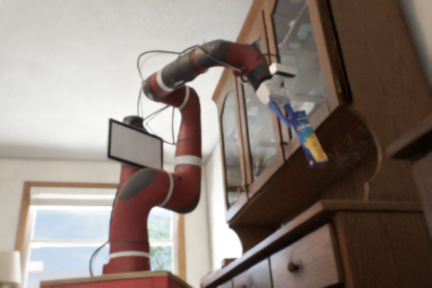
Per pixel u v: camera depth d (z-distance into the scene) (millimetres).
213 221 4056
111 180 4188
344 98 1285
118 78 3004
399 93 1324
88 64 2840
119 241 1355
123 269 1314
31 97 3155
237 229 2427
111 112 3418
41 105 3262
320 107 1388
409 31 1493
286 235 1283
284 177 1783
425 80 1405
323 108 1368
